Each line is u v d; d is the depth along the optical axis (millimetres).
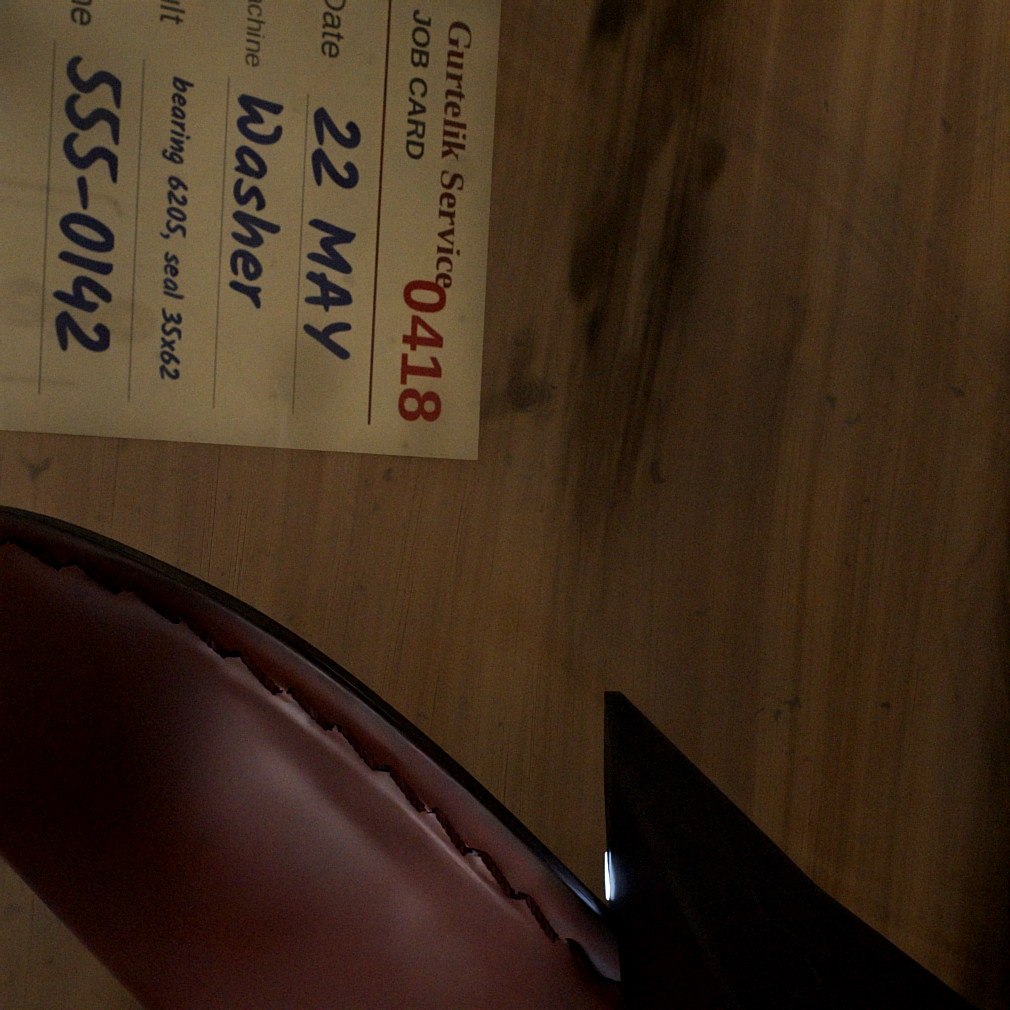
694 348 323
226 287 261
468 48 286
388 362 279
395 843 110
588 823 313
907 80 357
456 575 291
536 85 296
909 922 372
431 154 283
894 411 360
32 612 109
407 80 279
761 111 331
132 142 250
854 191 348
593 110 305
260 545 267
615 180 309
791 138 336
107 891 109
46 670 109
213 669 110
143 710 109
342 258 273
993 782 388
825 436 347
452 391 288
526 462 299
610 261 308
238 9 259
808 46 338
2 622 109
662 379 318
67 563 110
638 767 105
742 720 336
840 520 351
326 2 269
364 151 275
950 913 381
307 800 110
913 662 368
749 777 338
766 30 330
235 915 109
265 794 110
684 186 319
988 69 373
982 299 376
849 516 353
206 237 258
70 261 245
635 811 98
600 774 314
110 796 109
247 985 109
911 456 364
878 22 350
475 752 296
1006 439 384
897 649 365
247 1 260
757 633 338
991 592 384
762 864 89
